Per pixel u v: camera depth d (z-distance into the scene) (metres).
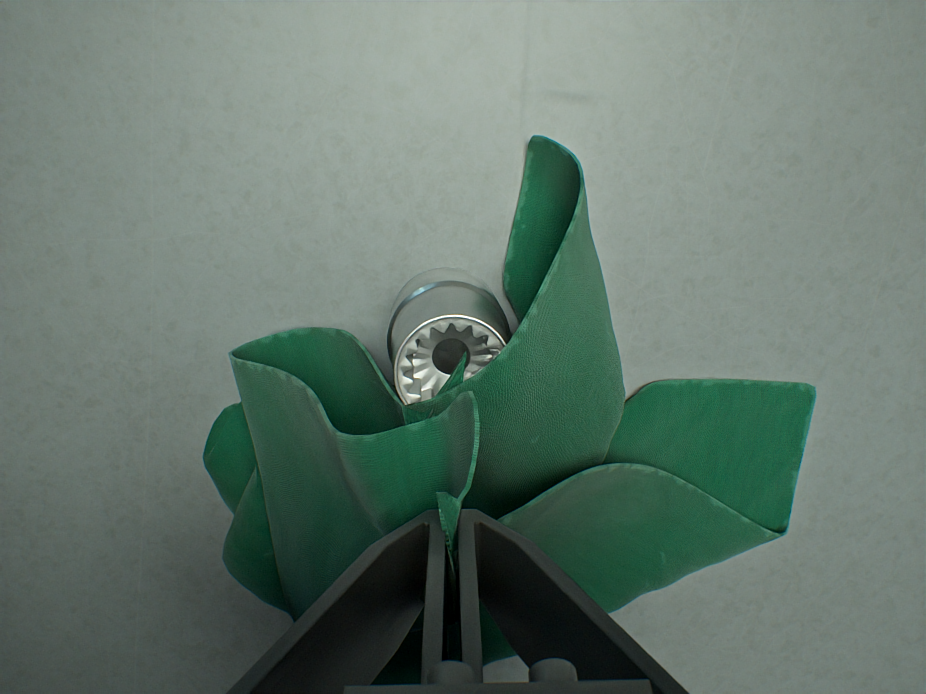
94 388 0.197
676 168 0.190
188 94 0.179
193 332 0.195
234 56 0.177
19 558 0.209
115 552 0.211
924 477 0.219
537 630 0.107
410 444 0.124
